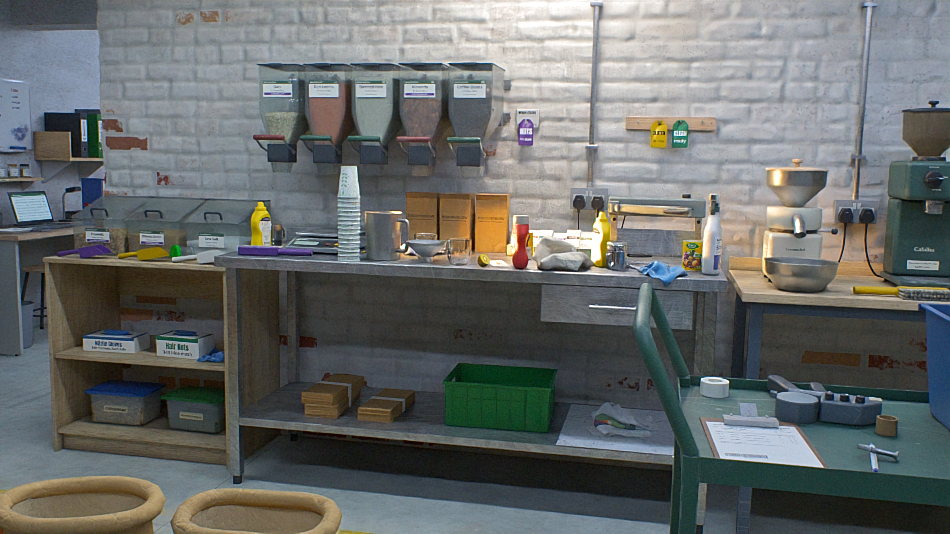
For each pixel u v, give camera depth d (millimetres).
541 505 3118
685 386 1725
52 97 6178
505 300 3559
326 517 1695
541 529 2916
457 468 3474
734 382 1724
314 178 3674
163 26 3742
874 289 2713
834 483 1224
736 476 1252
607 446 2974
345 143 3626
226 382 3364
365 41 3557
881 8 3120
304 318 3769
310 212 3700
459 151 3201
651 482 3362
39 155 6014
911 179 2833
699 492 2878
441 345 3645
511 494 3215
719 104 3284
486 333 3595
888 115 3158
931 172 2797
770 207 3002
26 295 6016
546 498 3183
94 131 6246
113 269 3888
